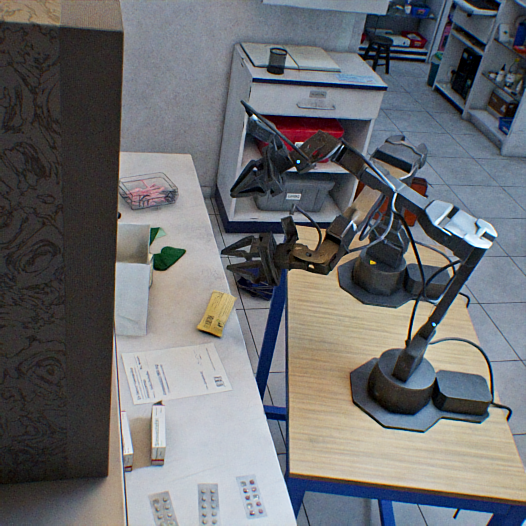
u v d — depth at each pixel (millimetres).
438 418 1415
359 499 2319
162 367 1451
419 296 1376
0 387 420
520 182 4644
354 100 3201
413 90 5888
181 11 3211
